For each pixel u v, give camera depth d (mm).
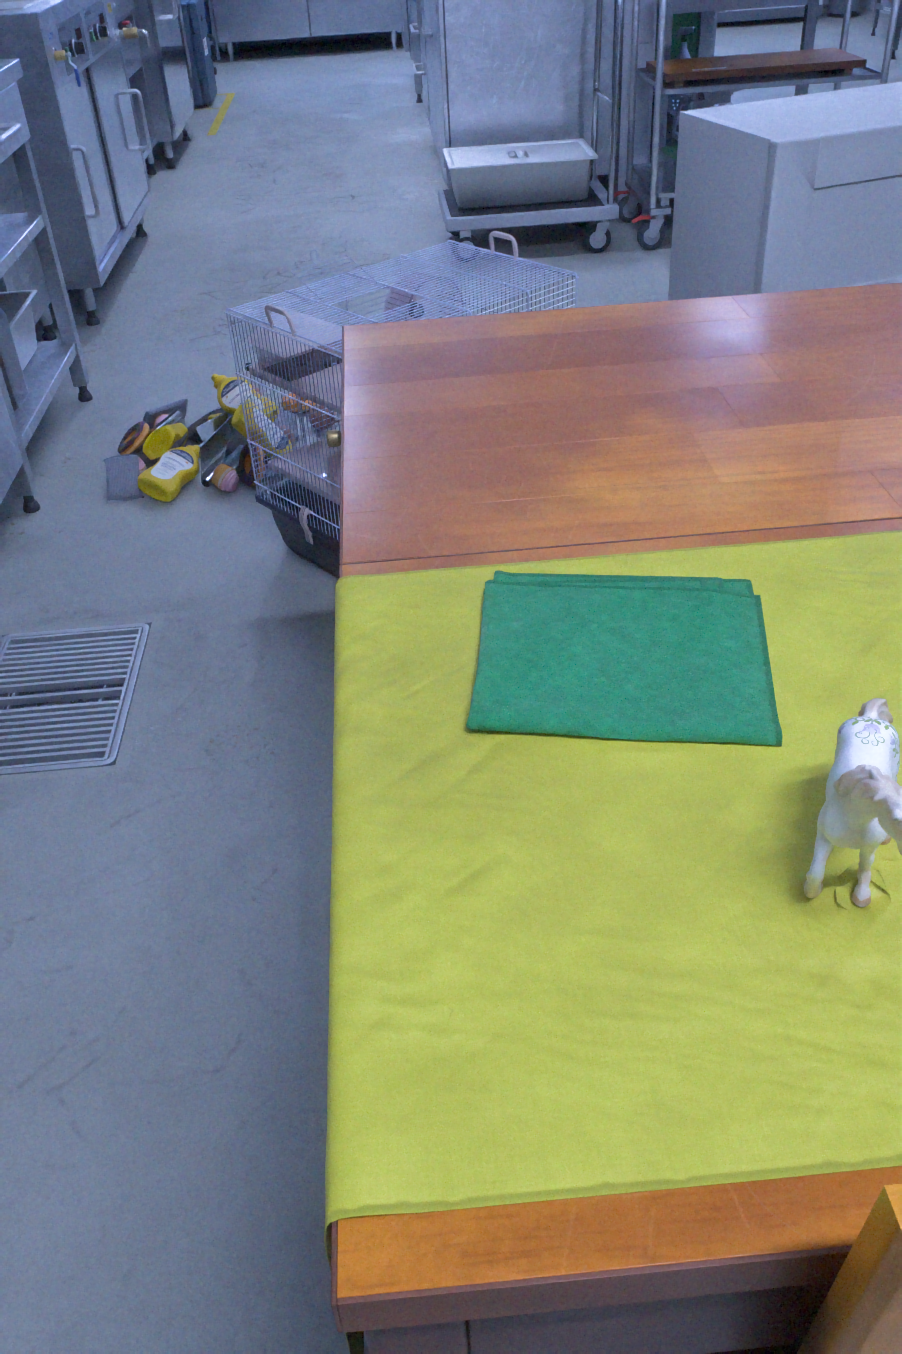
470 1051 506
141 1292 1182
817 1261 430
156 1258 1210
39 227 2862
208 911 1609
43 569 2432
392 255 4201
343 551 879
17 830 1769
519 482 958
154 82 5369
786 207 2060
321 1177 1275
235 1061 1404
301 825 1742
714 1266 426
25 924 1607
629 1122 474
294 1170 1283
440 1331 458
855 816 511
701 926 557
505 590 803
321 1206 1247
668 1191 450
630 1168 457
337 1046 511
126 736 1949
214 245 4441
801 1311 485
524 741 679
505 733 686
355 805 637
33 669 2135
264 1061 1402
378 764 668
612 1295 434
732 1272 430
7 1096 1381
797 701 695
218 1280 1188
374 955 551
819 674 716
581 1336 484
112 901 1635
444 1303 427
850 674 715
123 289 4035
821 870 538
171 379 3297
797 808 620
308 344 1971
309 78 7728
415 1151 468
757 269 2134
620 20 3648
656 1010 518
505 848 607
